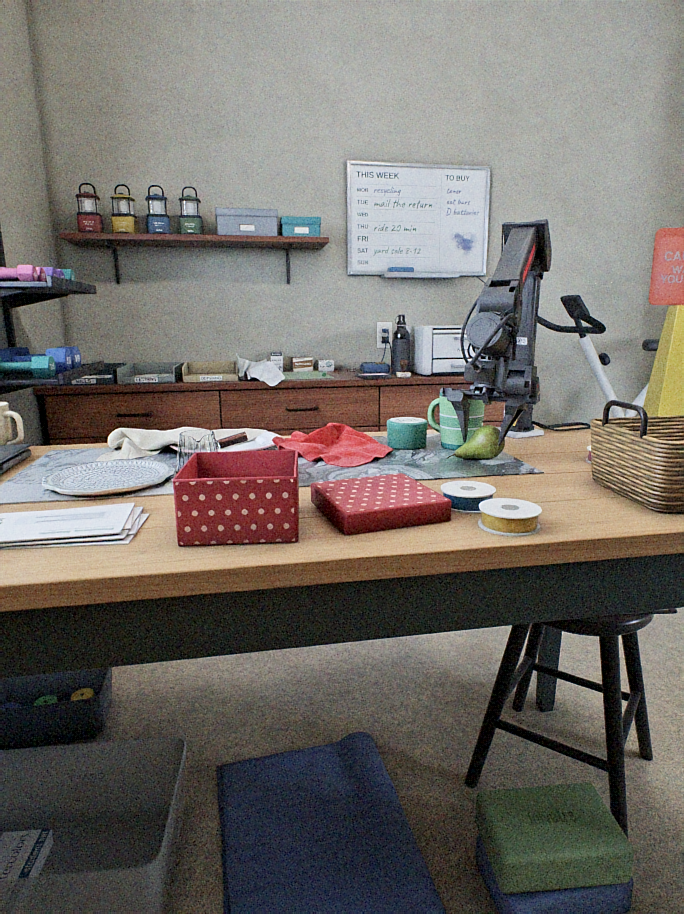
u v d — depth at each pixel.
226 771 1.318
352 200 2.485
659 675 1.671
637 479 0.806
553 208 2.658
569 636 1.878
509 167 2.581
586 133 2.609
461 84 2.469
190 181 2.366
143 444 1.156
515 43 2.470
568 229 2.692
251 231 2.264
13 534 0.684
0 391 1.509
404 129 2.468
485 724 1.253
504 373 1.031
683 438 0.945
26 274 1.443
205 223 2.411
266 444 1.112
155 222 2.227
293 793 1.255
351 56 2.369
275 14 2.288
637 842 1.142
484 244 2.620
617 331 2.850
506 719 1.493
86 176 2.296
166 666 1.731
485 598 0.741
